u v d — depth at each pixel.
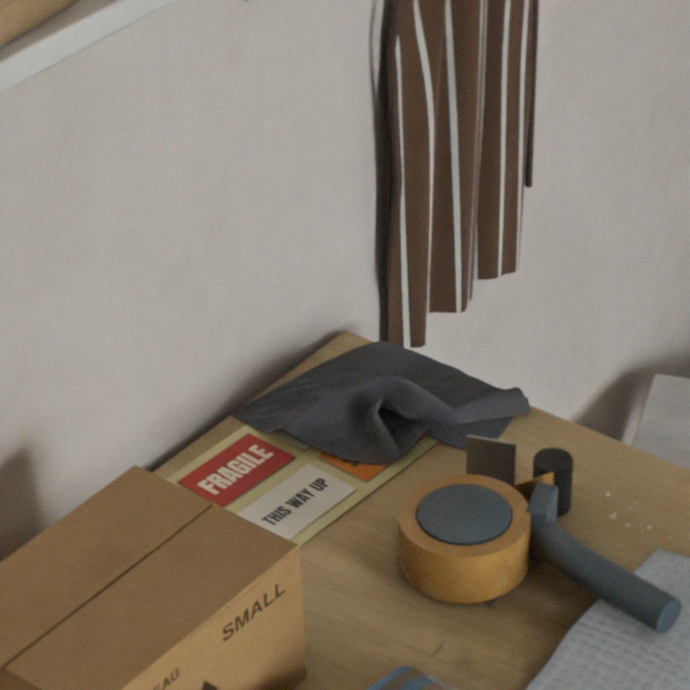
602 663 1.476
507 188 1.992
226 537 1.416
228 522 1.430
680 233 2.441
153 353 1.665
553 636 1.509
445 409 1.714
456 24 1.817
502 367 2.180
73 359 1.583
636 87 2.209
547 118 2.068
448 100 1.862
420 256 1.890
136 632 1.336
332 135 1.764
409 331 1.940
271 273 1.763
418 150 1.825
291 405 1.763
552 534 1.542
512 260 2.047
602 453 1.696
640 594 1.481
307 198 1.767
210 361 1.735
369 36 1.756
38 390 1.561
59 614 1.353
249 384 1.796
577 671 1.469
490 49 1.895
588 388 2.378
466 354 2.103
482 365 2.141
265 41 1.638
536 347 2.229
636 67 2.193
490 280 2.089
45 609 1.358
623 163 2.247
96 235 1.552
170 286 1.652
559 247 2.190
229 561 1.394
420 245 1.884
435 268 1.970
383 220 1.881
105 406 1.637
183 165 1.610
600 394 2.412
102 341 1.605
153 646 1.324
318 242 1.806
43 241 1.504
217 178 1.652
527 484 1.585
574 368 2.328
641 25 2.168
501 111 1.935
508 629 1.518
